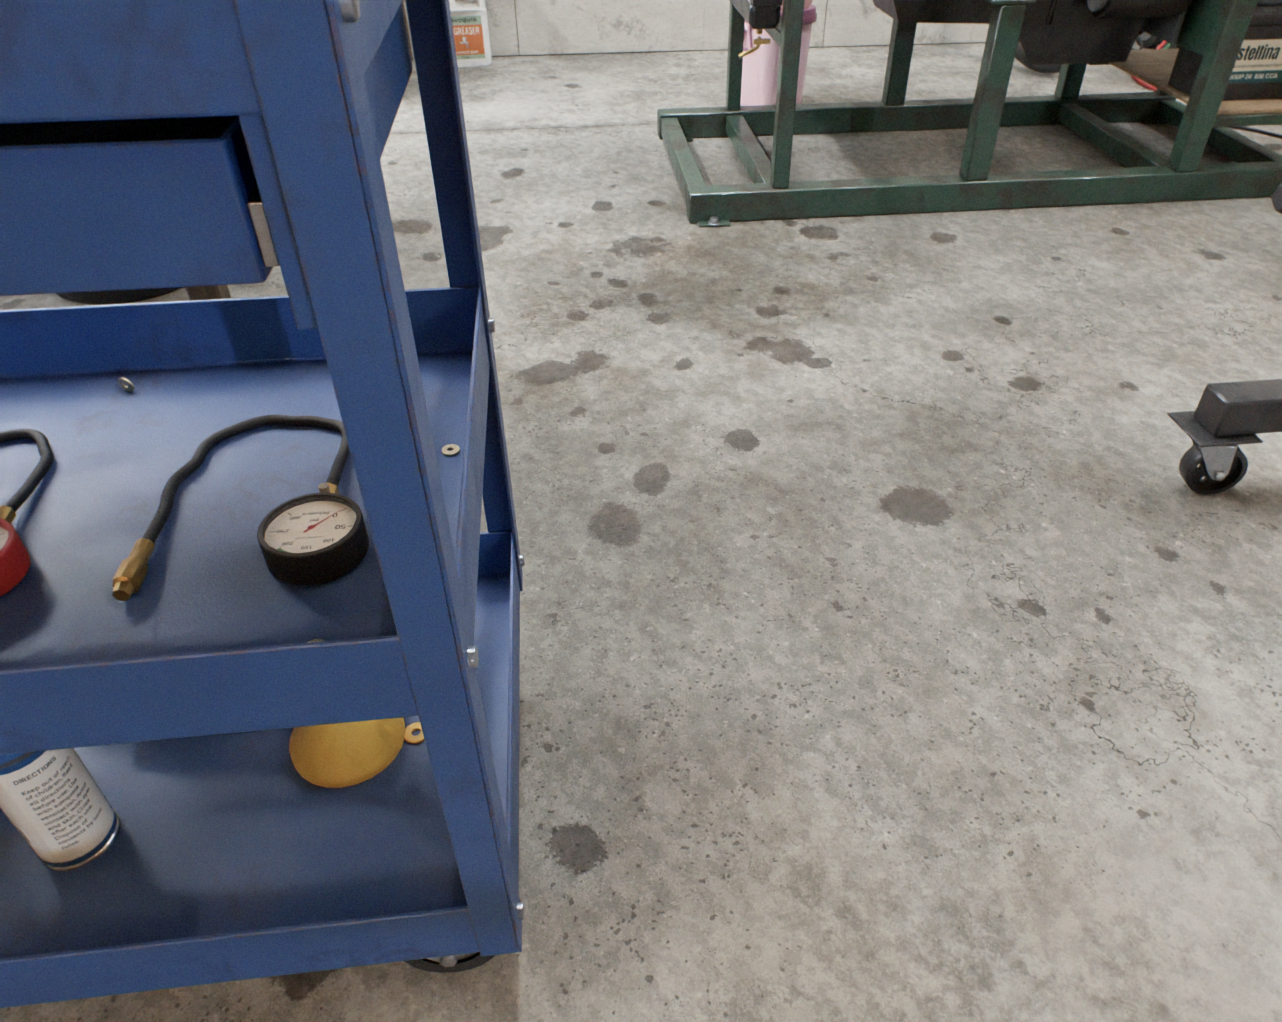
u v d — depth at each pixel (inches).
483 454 30.27
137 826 33.21
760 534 54.20
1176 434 62.30
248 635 24.24
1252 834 39.07
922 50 144.96
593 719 43.73
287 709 21.62
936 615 49.08
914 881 37.42
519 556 42.30
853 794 40.57
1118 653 47.00
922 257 84.48
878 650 47.14
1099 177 92.58
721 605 49.64
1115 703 44.50
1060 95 113.35
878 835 39.02
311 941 28.15
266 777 34.81
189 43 12.94
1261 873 37.70
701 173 101.64
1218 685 45.37
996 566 52.07
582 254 84.93
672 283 80.23
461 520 23.84
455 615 20.27
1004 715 43.94
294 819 33.43
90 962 27.41
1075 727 43.39
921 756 42.12
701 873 37.68
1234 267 82.87
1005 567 52.00
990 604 49.72
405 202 94.89
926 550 53.12
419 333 35.30
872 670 46.10
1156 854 38.35
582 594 50.29
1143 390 66.65
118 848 32.53
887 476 58.61
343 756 34.20
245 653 20.35
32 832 30.46
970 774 41.38
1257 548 53.28
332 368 16.18
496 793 25.78
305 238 14.71
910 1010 33.56
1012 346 71.65
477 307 33.13
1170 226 90.17
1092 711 44.12
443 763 23.37
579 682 45.49
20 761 28.61
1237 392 53.22
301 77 13.27
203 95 13.37
